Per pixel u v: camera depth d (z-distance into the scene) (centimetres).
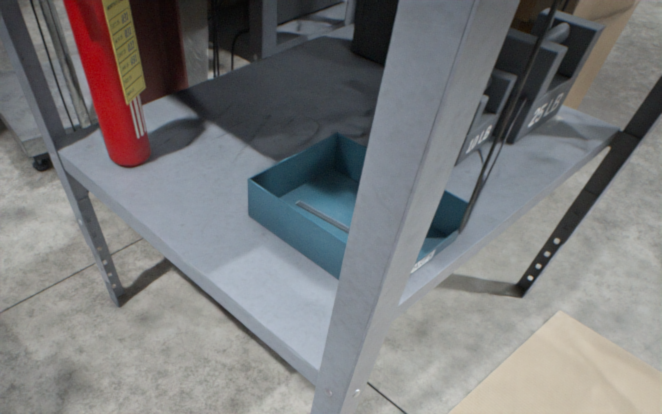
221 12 108.9
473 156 75.5
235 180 71.0
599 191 89.6
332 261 57.6
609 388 96.9
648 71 182.7
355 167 69.0
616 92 172.4
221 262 60.6
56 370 98.3
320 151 67.7
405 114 24.9
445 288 113.6
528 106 72.5
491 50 22.8
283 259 61.1
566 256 120.7
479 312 109.2
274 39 96.9
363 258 34.2
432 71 22.5
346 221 65.2
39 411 92.6
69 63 116.8
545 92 73.7
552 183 72.0
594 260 119.9
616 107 166.0
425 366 100.1
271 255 61.5
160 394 95.2
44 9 106.6
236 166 73.1
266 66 93.2
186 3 93.9
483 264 118.6
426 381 97.9
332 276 59.4
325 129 79.8
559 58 67.2
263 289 57.9
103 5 53.8
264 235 63.8
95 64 59.6
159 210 66.6
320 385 51.9
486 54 22.7
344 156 69.3
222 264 60.4
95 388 95.8
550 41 68.0
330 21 106.7
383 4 86.1
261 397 95.1
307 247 59.8
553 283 115.0
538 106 74.1
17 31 64.2
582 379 98.1
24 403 93.6
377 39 90.8
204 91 87.0
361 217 31.9
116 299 106.1
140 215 65.9
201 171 72.2
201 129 79.3
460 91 23.3
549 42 67.8
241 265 60.3
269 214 61.9
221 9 110.0
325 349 46.3
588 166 144.5
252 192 61.9
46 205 130.1
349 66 93.7
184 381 97.1
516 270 117.5
